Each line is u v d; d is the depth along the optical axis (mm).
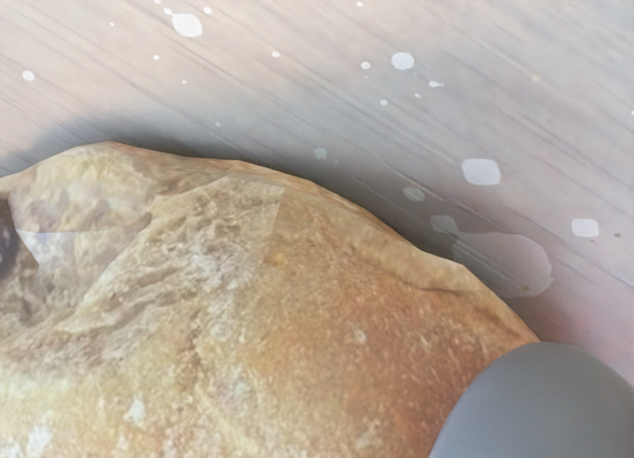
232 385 147
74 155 169
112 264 158
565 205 163
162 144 172
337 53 155
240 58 159
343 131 163
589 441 133
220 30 156
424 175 165
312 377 148
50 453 149
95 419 148
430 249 175
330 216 161
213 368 148
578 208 163
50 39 164
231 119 166
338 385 148
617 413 137
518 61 149
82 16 160
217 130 168
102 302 156
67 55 165
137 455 147
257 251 156
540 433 132
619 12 142
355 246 162
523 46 148
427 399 152
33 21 162
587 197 161
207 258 155
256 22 154
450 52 151
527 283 175
